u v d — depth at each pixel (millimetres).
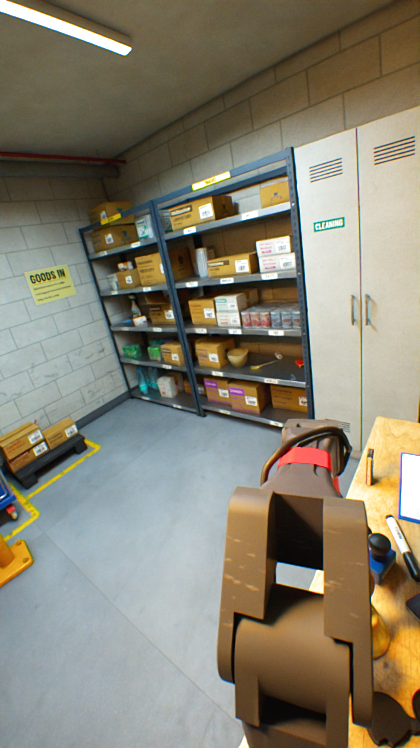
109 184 3072
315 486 226
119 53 1417
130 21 1225
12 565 1679
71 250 2917
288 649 167
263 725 168
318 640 166
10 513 2048
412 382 1587
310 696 157
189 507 1898
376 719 356
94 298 3152
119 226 2818
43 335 2775
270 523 205
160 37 1365
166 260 2382
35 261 2667
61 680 1151
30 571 1659
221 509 1836
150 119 2226
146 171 2723
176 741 935
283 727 165
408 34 1402
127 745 942
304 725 166
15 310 2573
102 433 2958
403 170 1271
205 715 988
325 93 1711
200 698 1035
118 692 1089
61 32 1199
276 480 241
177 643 1217
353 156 1361
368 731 352
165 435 2717
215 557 1552
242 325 2279
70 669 1184
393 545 579
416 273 1390
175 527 1776
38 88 1544
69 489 2269
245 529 200
